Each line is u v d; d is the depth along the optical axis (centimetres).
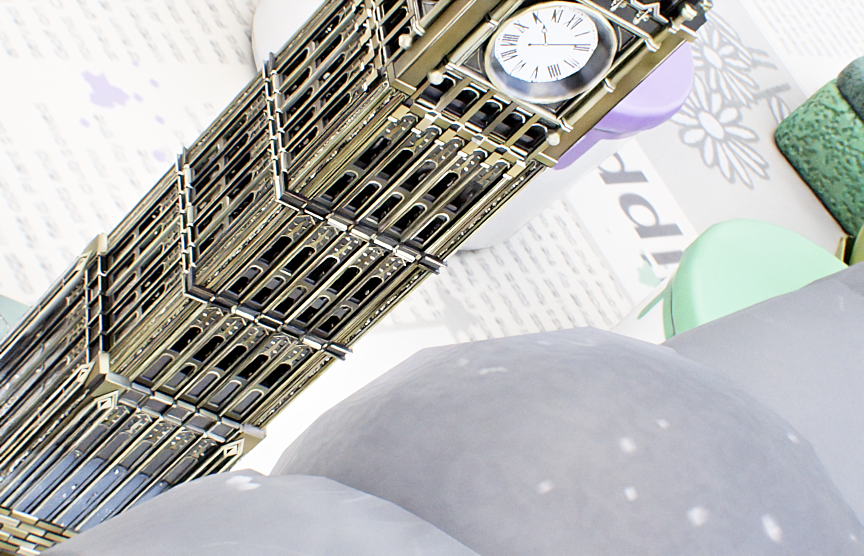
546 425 5.1
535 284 44.7
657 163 51.9
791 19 63.6
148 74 40.1
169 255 29.0
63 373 30.1
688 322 37.1
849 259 49.5
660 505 5.0
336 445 5.4
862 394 5.6
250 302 28.4
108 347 29.4
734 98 57.3
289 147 27.3
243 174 28.1
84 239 36.0
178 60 41.1
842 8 67.1
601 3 25.2
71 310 30.7
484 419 5.1
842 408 5.6
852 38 66.0
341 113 26.5
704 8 25.7
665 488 5.1
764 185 55.1
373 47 26.4
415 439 5.2
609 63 25.8
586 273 46.3
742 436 5.2
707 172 53.4
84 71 38.9
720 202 52.8
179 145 39.4
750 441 5.2
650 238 49.3
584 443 5.1
